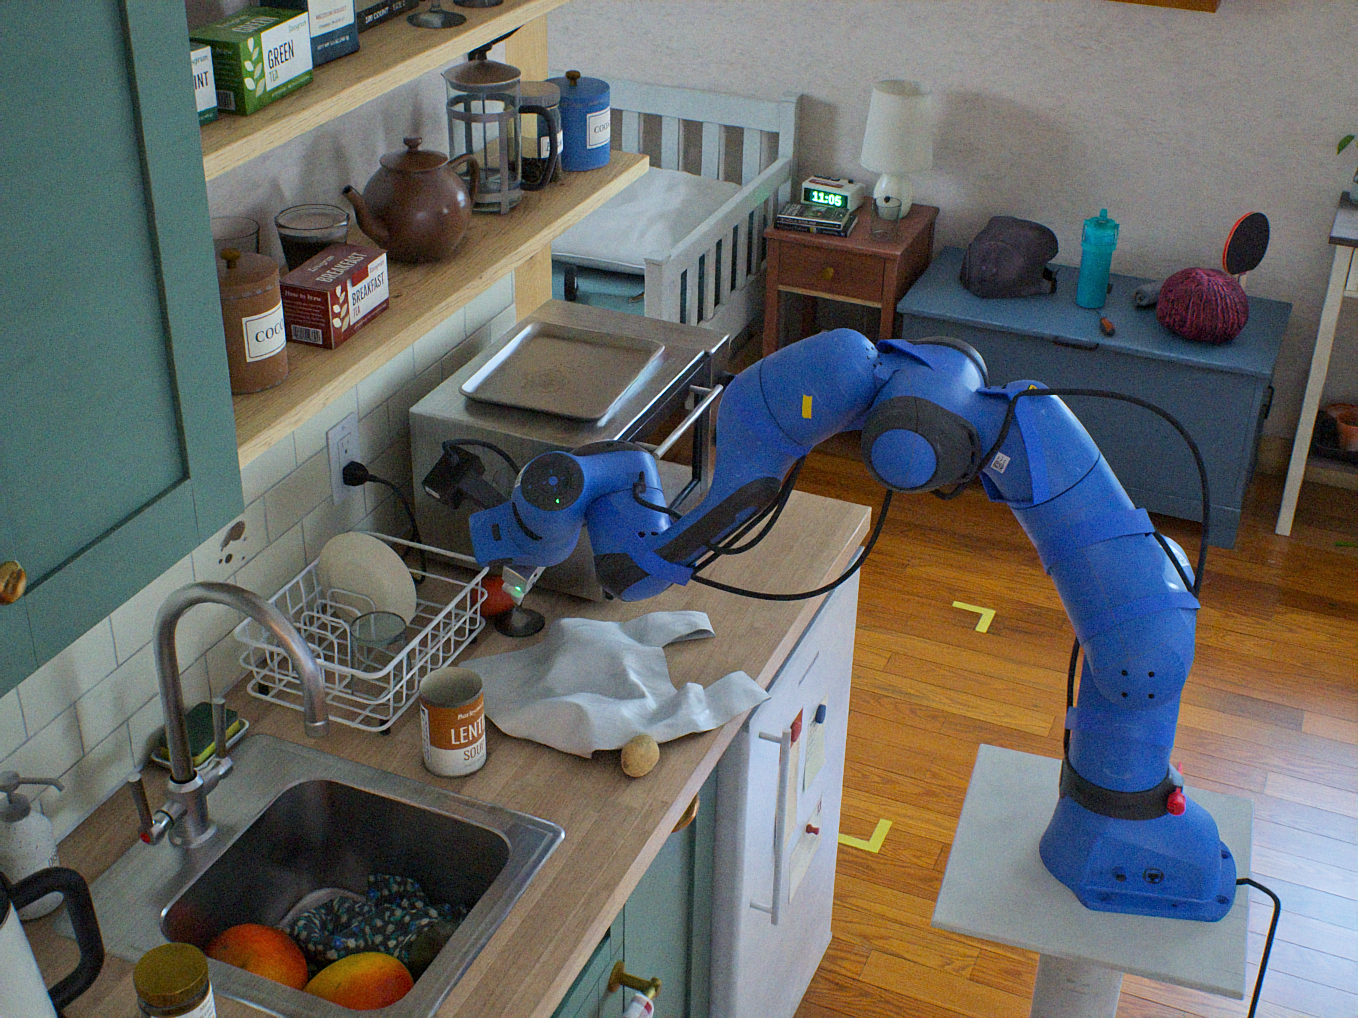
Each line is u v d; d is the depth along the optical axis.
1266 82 4.232
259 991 1.768
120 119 1.362
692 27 4.777
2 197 1.262
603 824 2.005
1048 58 4.420
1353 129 4.199
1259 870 3.288
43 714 1.897
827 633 2.564
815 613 2.498
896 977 3.033
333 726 2.158
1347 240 3.972
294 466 2.259
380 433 2.448
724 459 1.886
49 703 1.902
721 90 4.826
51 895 1.856
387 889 2.091
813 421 1.831
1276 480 4.628
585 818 2.014
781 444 1.859
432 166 2.112
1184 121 4.353
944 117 4.600
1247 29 4.195
